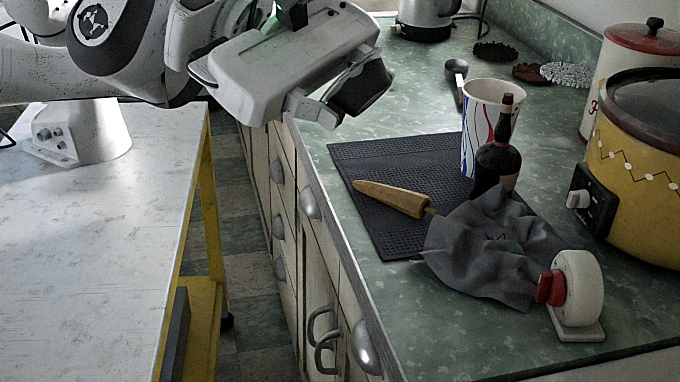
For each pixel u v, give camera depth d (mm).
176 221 1039
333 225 811
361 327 801
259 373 1709
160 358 831
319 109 517
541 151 979
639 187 683
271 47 539
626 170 691
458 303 675
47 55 693
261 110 494
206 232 1615
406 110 1089
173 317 1444
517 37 1444
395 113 1077
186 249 2162
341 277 941
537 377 599
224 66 499
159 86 632
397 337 630
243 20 565
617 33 911
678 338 644
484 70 1267
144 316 848
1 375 751
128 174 1160
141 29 560
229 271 2071
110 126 1186
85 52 561
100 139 1178
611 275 724
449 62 1219
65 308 855
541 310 670
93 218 1038
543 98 1157
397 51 1343
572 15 1256
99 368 768
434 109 1097
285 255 1572
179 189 1123
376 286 695
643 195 682
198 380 1413
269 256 2146
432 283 702
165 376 1296
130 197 1095
